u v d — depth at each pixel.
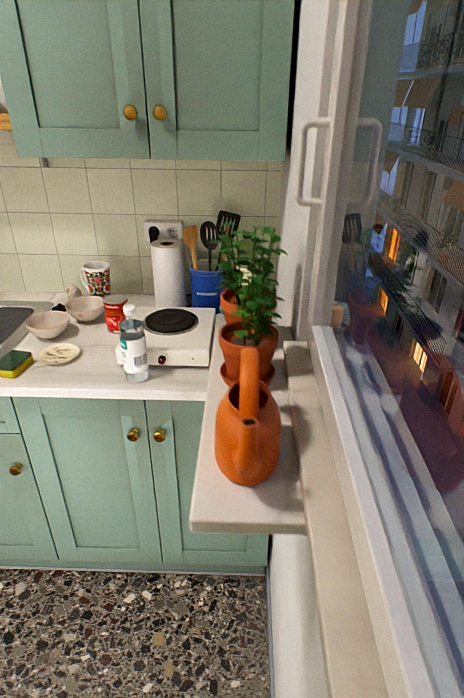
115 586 1.643
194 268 1.497
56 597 1.605
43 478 1.366
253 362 0.619
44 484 1.379
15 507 1.446
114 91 1.107
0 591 1.622
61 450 1.317
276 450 0.637
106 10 1.026
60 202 1.549
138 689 1.363
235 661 1.433
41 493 1.399
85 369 1.253
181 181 1.505
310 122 0.690
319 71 0.731
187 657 1.441
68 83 1.100
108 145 1.161
